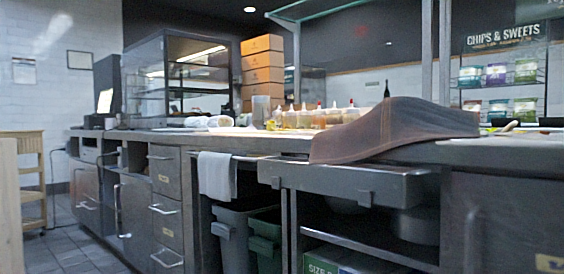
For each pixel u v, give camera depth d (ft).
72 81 14.279
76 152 9.260
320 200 3.187
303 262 3.030
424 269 2.177
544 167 1.527
